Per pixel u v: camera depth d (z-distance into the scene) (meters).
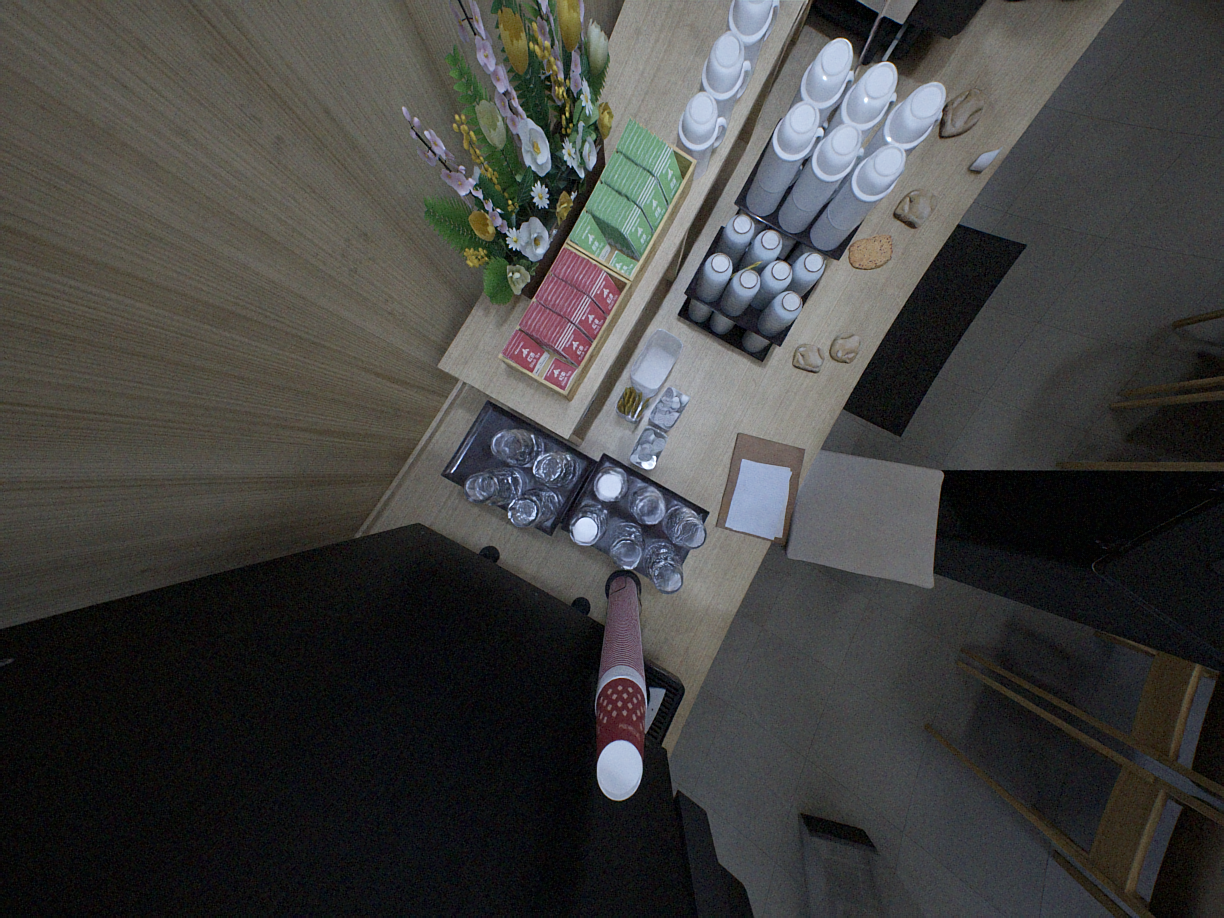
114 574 0.487
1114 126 1.813
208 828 0.263
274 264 0.427
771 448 0.835
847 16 0.887
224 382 0.446
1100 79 1.824
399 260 0.541
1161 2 1.840
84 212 0.339
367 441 0.665
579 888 0.316
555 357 0.636
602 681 0.422
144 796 0.268
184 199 0.367
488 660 0.466
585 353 0.630
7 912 0.233
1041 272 1.773
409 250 0.547
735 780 1.585
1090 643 1.662
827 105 0.625
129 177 0.346
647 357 0.850
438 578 0.580
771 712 1.606
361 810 0.289
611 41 0.692
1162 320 1.762
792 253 0.805
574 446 0.830
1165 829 1.625
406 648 0.423
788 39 0.737
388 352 0.601
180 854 0.254
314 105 0.407
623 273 0.607
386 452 0.726
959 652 1.646
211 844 0.259
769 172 0.650
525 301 0.657
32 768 0.271
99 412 0.396
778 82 0.901
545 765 0.379
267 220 0.409
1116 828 1.264
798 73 0.903
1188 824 1.225
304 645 0.378
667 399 0.741
